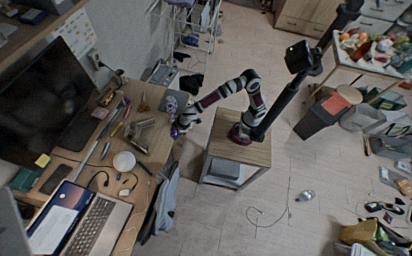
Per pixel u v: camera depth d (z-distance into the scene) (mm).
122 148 1125
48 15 676
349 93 2035
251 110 970
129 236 902
